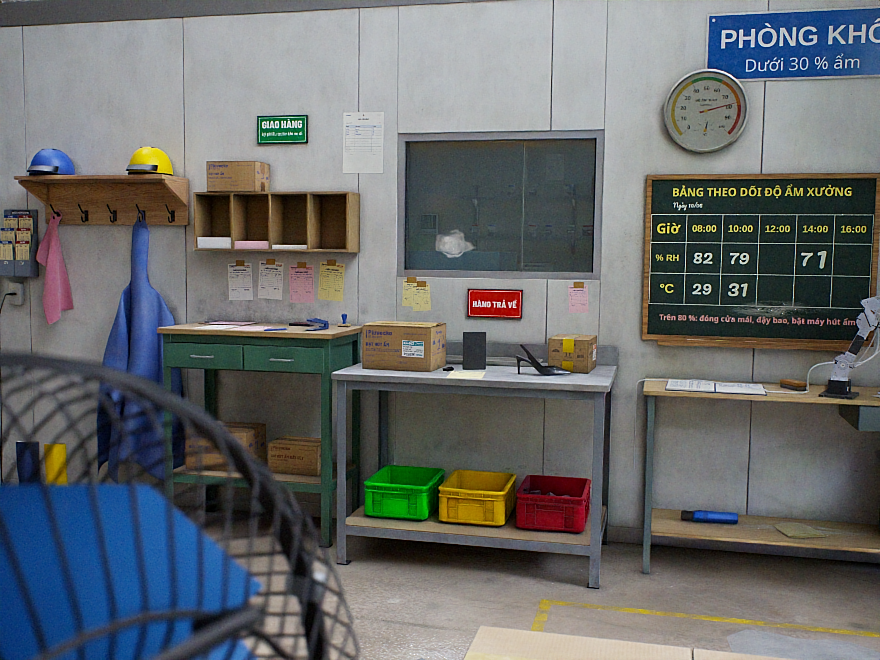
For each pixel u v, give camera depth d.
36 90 4.894
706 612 3.509
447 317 4.471
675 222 4.170
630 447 4.317
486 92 4.335
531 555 4.152
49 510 0.271
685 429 4.251
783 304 4.091
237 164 4.463
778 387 3.987
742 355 4.164
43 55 4.867
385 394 4.554
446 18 4.350
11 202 4.988
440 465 4.543
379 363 4.030
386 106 4.454
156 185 4.755
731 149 4.101
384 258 4.521
